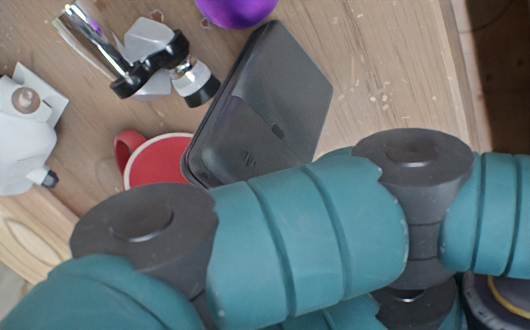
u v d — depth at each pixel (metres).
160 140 0.345
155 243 0.077
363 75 0.261
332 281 0.082
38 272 0.594
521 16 0.478
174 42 0.265
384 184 0.085
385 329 0.103
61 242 0.602
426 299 0.105
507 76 0.544
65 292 0.067
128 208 0.087
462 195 0.084
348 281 0.085
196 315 0.074
